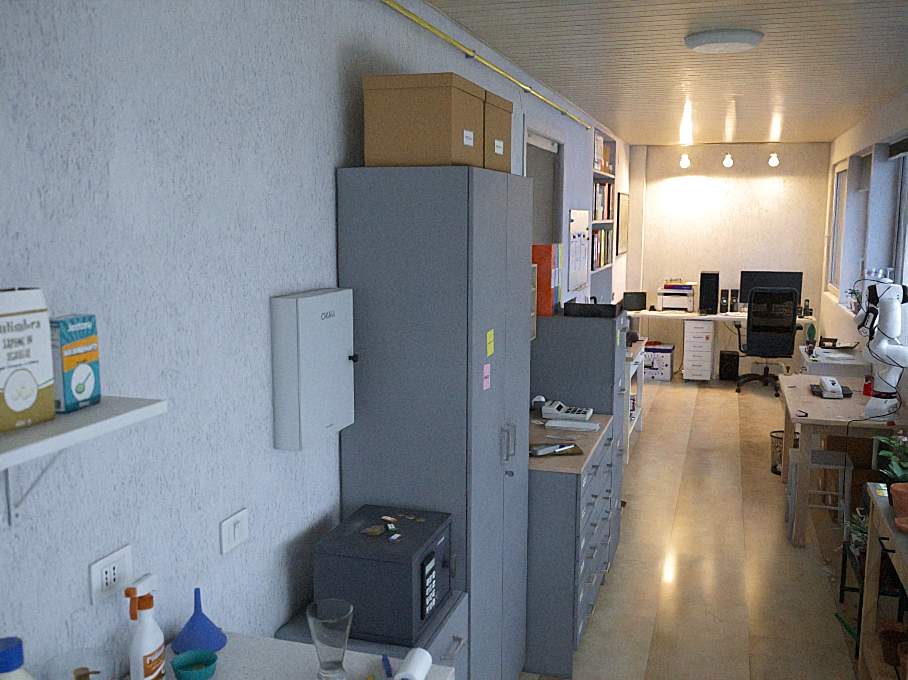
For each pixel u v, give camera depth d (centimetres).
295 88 237.2
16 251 146.8
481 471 273.2
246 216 216.1
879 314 473.0
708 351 955.2
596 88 557.8
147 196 179.1
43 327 133.8
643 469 639.3
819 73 496.5
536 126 523.7
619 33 388.4
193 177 194.1
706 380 963.5
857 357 653.7
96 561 168.7
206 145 198.3
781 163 976.0
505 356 296.5
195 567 201.9
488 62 404.7
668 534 509.4
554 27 376.3
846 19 359.8
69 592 162.6
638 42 408.6
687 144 985.4
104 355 168.9
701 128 813.8
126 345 174.9
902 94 560.5
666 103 631.9
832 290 909.6
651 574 452.7
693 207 1009.8
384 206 259.2
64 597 161.4
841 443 558.1
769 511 549.5
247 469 222.2
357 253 263.8
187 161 191.7
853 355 659.7
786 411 600.2
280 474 239.1
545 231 626.4
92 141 163.0
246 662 182.9
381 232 260.6
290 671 179.4
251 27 214.3
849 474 489.2
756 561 470.1
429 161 256.4
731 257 1005.0
